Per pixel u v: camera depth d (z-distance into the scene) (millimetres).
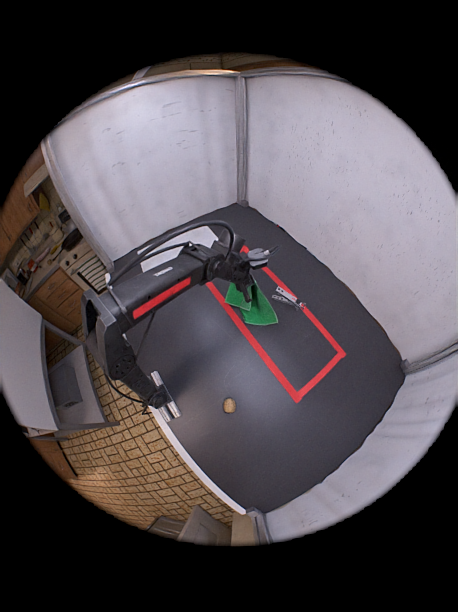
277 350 592
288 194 729
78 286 1214
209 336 624
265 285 726
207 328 640
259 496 306
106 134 313
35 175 313
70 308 1268
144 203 713
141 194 664
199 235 894
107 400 1206
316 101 243
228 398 500
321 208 616
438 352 283
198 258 310
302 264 781
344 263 663
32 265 827
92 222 593
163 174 649
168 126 450
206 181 817
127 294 208
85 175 399
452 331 212
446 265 209
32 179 308
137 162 524
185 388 532
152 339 619
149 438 1066
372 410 431
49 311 1063
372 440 330
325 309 663
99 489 512
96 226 623
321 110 268
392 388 457
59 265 915
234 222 944
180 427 461
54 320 1168
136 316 221
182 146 578
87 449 845
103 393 1237
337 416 450
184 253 322
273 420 471
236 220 954
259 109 447
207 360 581
